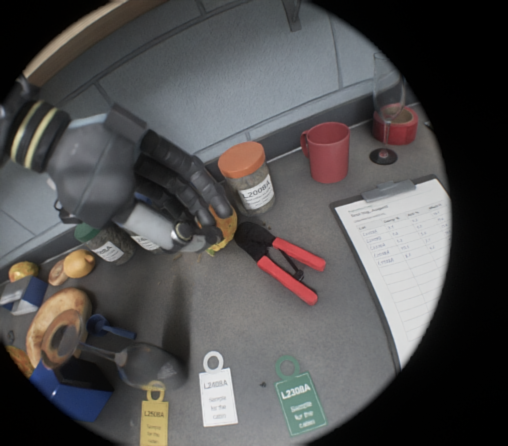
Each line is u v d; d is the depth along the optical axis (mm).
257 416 243
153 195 272
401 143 405
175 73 400
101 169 160
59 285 599
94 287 527
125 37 340
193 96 436
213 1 316
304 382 246
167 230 202
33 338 433
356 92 461
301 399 235
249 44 377
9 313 630
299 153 527
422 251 272
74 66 357
